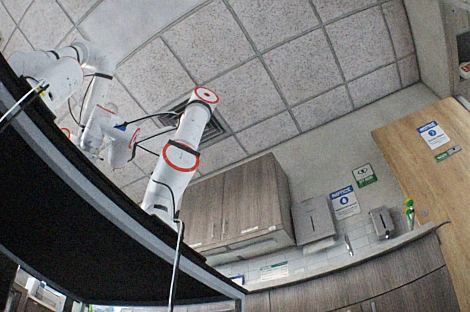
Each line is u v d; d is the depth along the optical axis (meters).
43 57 0.544
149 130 2.586
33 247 0.856
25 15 1.643
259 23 1.887
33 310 1.262
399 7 1.642
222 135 2.619
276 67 2.134
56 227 0.690
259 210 1.749
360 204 1.681
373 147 1.951
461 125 1.338
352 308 0.757
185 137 0.839
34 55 0.532
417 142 1.515
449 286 0.563
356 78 2.162
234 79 2.222
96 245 0.735
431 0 1.177
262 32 1.936
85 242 0.731
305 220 1.739
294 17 1.836
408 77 2.079
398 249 0.811
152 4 1.776
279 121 2.493
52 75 0.507
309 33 1.916
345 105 2.345
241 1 1.770
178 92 2.308
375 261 0.840
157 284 0.921
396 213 1.454
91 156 0.790
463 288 0.722
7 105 0.360
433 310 0.546
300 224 1.738
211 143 2.694
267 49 2.040
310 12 1.796
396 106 2.082
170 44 2.007
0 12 1.536
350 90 2.237
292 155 2.448
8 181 0.555
